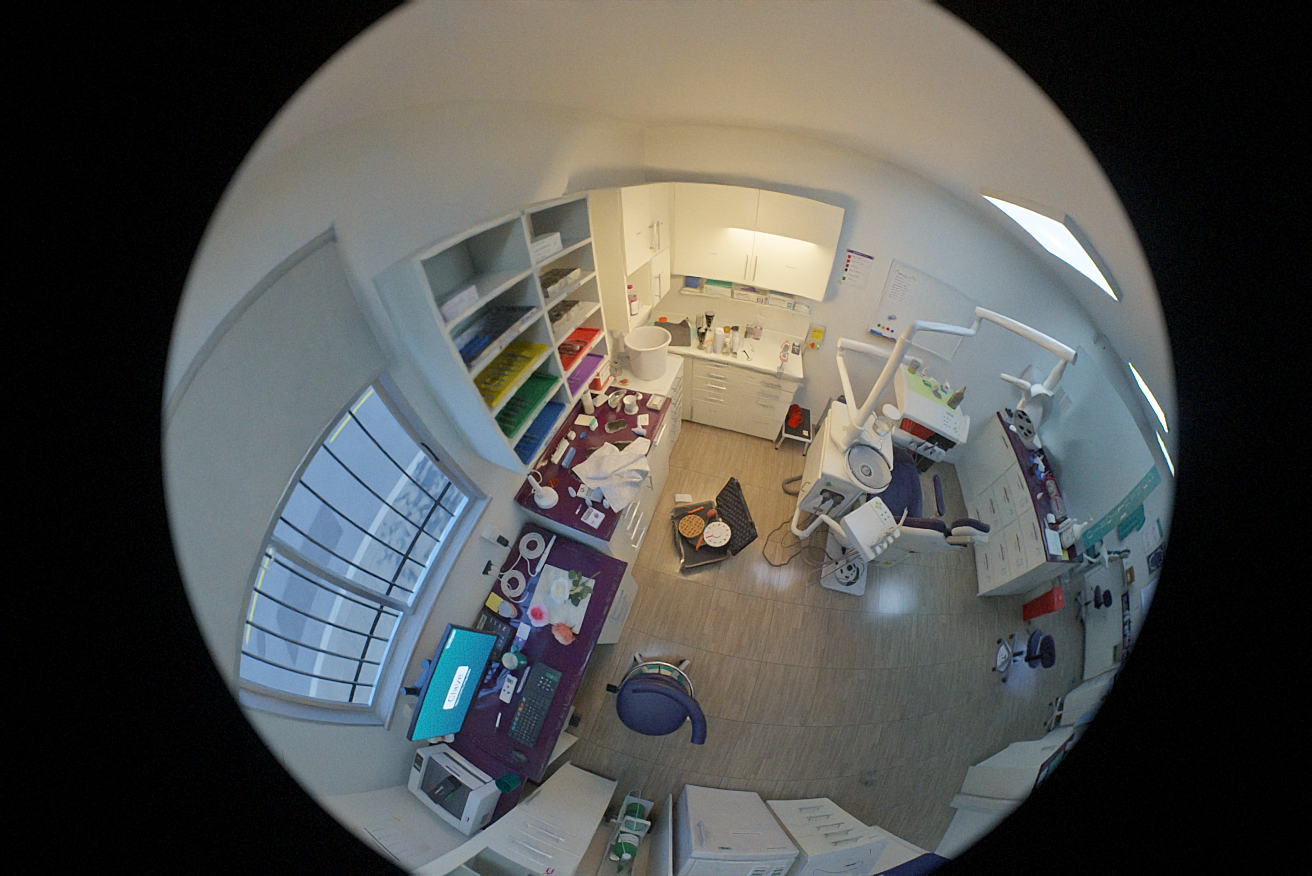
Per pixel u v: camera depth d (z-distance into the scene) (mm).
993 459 1715
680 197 1387
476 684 686
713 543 1838
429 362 585
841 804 575
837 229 1233
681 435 2716
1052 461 1088
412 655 601
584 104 624
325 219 184
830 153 1047
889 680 1209
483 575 1085
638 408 1678
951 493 2169
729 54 259
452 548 912
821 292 1575
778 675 1405
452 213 544
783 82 369
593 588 1175
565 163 866
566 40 162
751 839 335
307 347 262
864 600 1666
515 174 678
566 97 508
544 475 1385
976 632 1197
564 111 641
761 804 649
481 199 613
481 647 743
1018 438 1465
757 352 2123
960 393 1275
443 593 833
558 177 878
